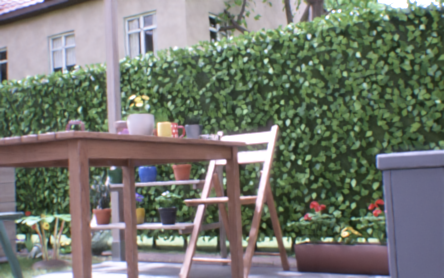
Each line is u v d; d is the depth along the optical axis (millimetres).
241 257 2842
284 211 4172
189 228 3493
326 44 3989
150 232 4810
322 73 3994
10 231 4662
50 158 2023
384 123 3784
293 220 4132
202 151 2637
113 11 4399
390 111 3796
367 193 3838
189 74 4600
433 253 1418
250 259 3100
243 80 4394
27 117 5641
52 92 5419
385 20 3809
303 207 4046
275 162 4178
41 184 5468
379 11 3796
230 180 2859
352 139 3894
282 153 4198
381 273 3134
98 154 2042
